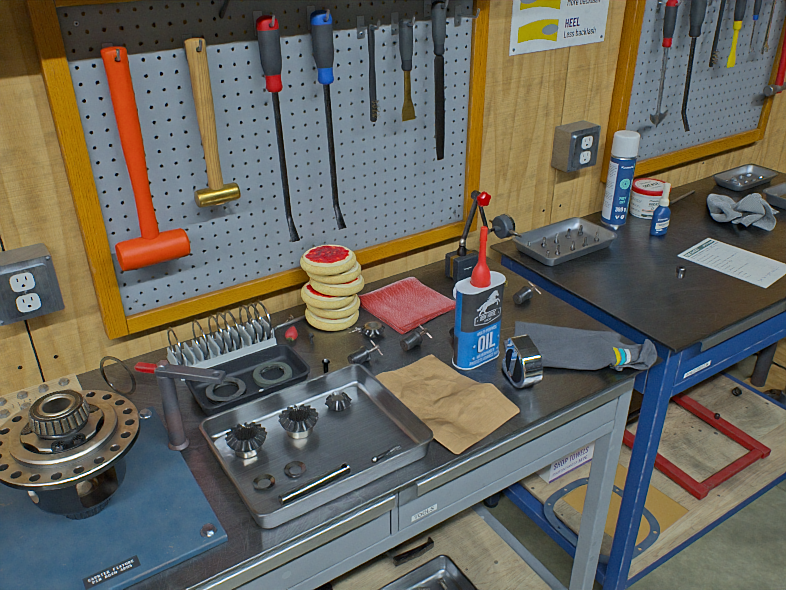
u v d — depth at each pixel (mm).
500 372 1323
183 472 1085
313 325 1452
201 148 1254
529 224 1847
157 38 1139
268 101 1287
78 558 947
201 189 1237
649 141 1941
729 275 1645
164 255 1218
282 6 1228
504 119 1648
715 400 2421
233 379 1285
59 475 905
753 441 2200
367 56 1359
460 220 1673
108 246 1223
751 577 1991
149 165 1216
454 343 1325
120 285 1277
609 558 1784
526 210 1818
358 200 1488
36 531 987
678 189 2112
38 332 1253
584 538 1608
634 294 1572
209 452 1140
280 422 1157
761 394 2467
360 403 1241
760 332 1633
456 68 1486
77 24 1067
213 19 1192
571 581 1698
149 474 1082
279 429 1183
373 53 1317
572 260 1717
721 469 2135
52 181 1162
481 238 1236
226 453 1134
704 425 2310
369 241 1550
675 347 1391
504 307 1527
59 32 1049
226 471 1050
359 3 1329
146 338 1375
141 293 1330
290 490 1037
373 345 1404
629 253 1747
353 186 1466
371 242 1554
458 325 1294
